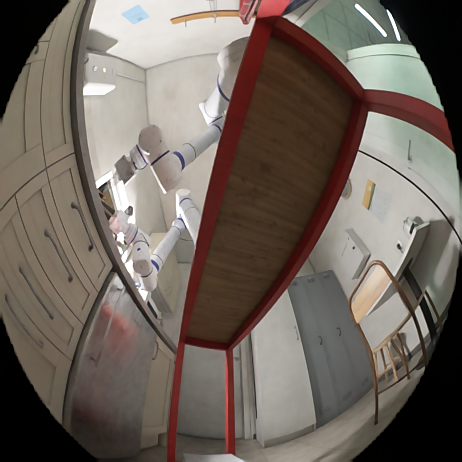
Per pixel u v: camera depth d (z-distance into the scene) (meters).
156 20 0.540
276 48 0.192
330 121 0.251
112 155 1.113
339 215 1.817
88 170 0.364
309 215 0.362
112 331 0.411
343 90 0.210
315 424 0.467
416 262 0.431
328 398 0.644
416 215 0.468
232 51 0.295
